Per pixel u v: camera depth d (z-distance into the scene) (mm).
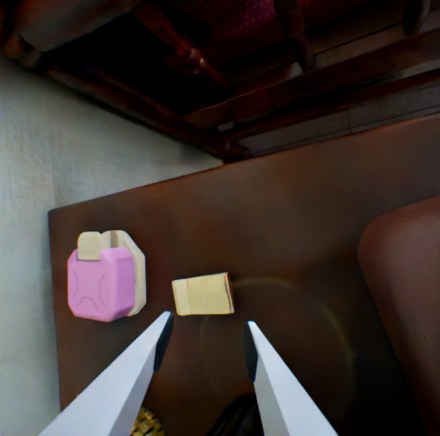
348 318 157
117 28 378
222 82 381
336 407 158
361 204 155
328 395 160
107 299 198
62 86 356
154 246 219
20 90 308
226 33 364
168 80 475
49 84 340
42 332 293
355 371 154
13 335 270
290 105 763
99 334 245
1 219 275
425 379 99
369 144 154
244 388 183
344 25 354
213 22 336
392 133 149
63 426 55
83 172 366
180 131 488
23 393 271
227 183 192
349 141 158
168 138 548
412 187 144
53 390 295
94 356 247
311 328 165
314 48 370
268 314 177
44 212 313
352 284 156
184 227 207
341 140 160
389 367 147
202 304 192
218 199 195
